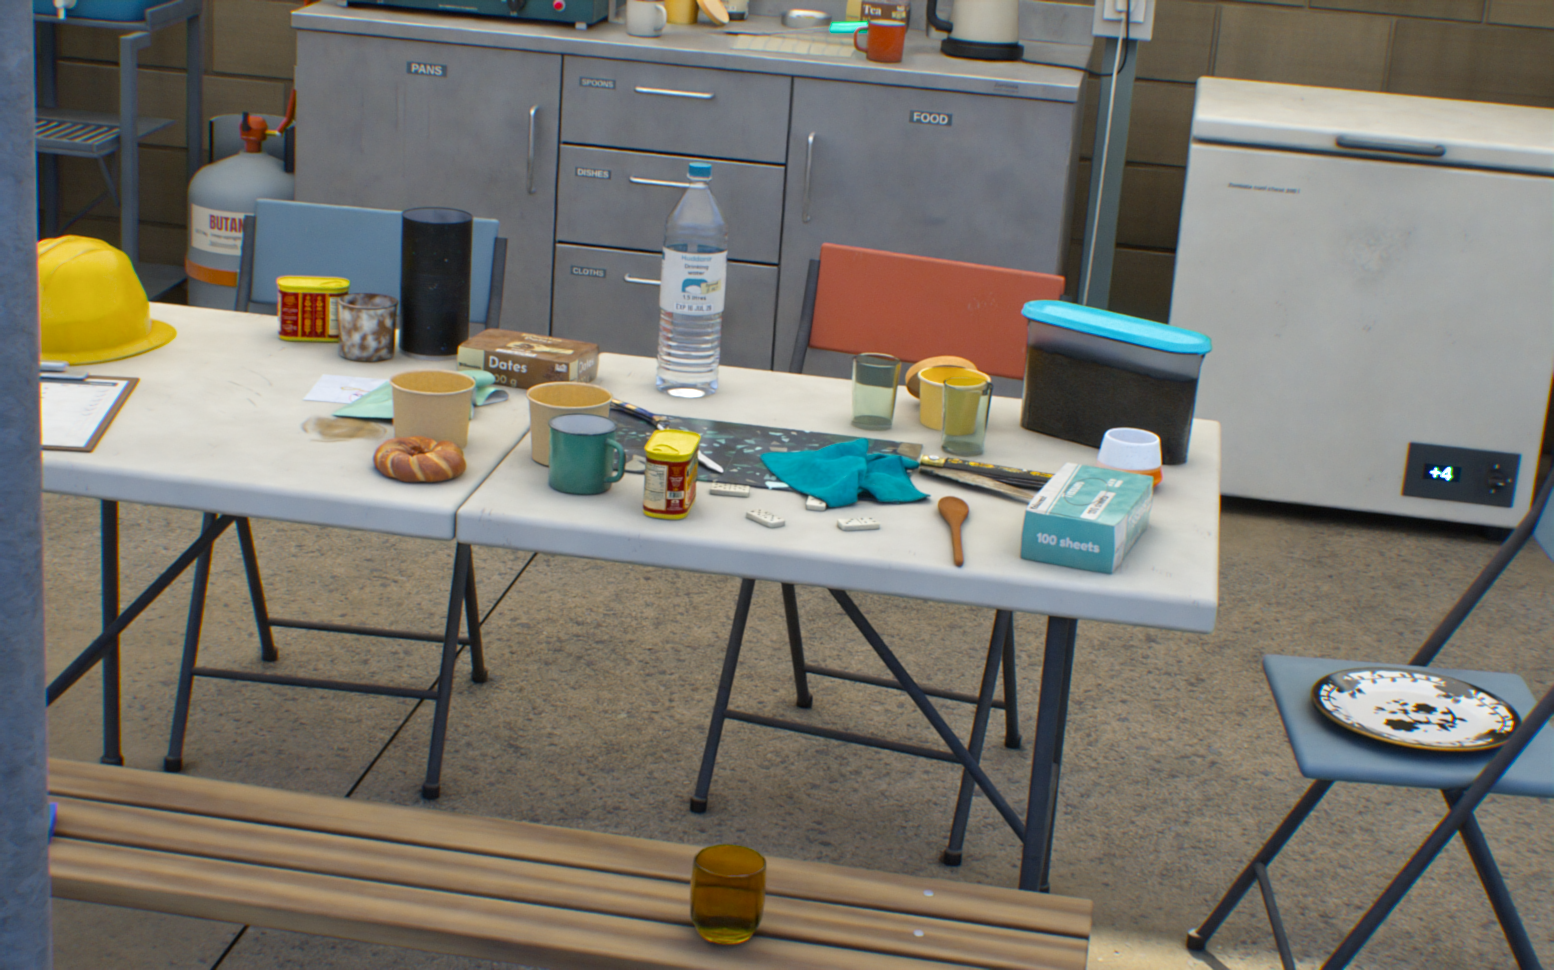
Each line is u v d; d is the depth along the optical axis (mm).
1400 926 3909
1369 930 3322
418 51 5700
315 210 4264
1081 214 6336
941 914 2875
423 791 4101
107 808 2979
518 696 4507
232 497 3183
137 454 3254
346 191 5824
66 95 6681
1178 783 4348
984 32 5688
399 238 4257
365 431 3403
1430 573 5439
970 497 3314
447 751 4273
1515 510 5607
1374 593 5299
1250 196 5501
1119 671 4804
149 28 6007
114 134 5989
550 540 3130
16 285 1926
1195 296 5584
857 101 5571
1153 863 4056
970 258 5632
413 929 2768
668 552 3109
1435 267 5481
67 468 3209
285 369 3650
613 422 3242
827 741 4414
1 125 1884
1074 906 2910
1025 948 2809
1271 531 5630
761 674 4675
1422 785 3286
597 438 3196
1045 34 6023
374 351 3704
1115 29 5597
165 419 3396
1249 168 5484
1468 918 3950
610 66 5638
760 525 3157
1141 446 3352
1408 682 3530
